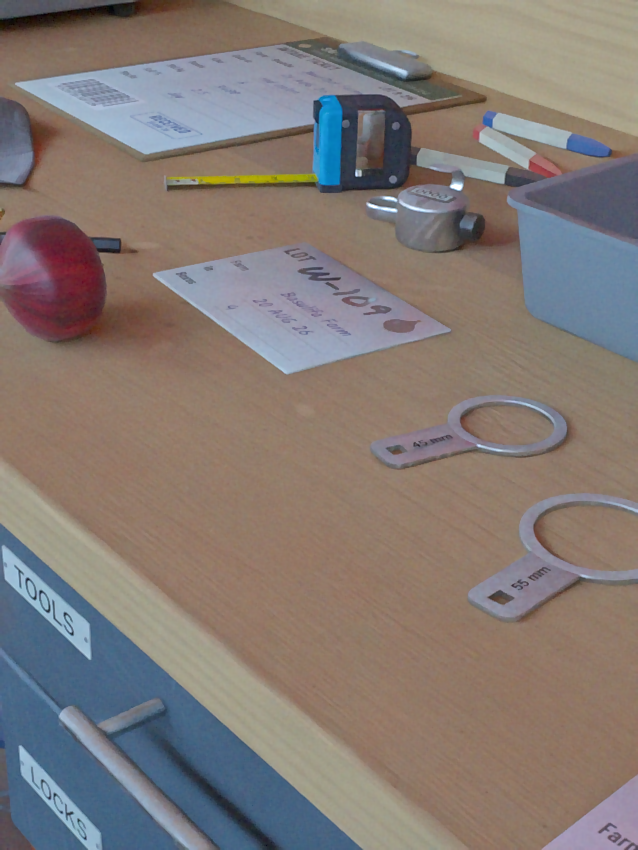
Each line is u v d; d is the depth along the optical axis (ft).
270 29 4.576
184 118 3.655
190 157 3.440
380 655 1.779
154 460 2.180
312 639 1.803
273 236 3.005
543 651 1.795
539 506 2.078
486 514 2.073
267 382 2.418
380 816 1.595
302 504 2.082
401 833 1.571
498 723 1.674
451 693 1.719
